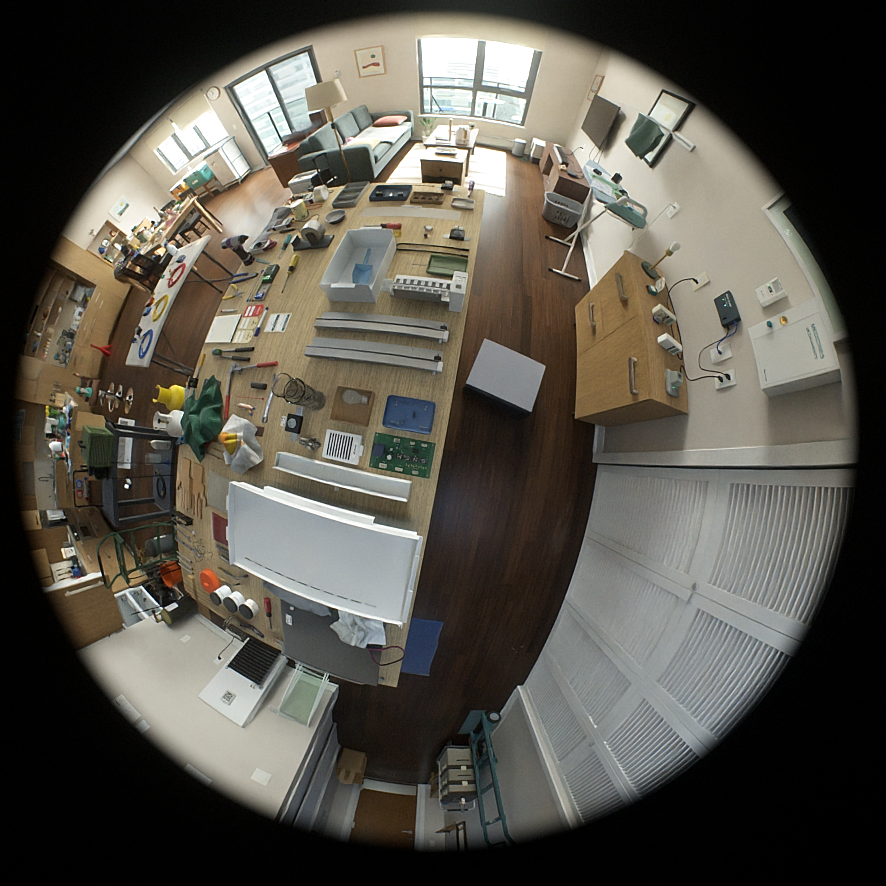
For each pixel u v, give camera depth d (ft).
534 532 4.735
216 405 2.248
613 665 2.154
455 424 4.964
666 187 1.657
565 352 5.129
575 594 4.180
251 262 2.552
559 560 4.657
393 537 1.671
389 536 1.672
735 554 1.144
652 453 3.036
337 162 4.348
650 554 2.619
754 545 0.910
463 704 4.157
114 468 2.262
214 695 1.841
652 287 2.433
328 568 1.647
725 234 0.983
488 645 4.432
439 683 4.282
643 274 2.567
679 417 2.547
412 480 2.271
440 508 4.800
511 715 3.625
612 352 3.335
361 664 1.901
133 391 5.146
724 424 1.674
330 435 2.272
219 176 5.125
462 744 3.823
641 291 2.524
